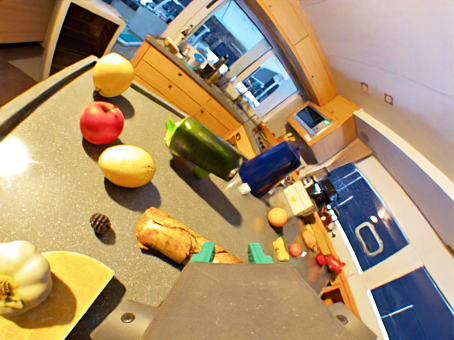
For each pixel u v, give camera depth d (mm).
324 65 1187
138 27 3041
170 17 3861
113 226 148
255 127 1718
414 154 640
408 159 692
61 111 145
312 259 650
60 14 378
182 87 1017
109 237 137
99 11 532
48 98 130
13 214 62
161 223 168
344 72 1032
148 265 154
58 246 86
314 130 1449
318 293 446
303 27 931
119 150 158
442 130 391
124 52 2116
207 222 284
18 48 502
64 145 136
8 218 57
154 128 317
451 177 412
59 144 130
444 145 408
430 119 444
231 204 388
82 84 196
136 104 307
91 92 209
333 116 1354
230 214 358
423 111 470
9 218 58
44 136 114
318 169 1683
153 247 162
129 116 270
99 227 121
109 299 96
